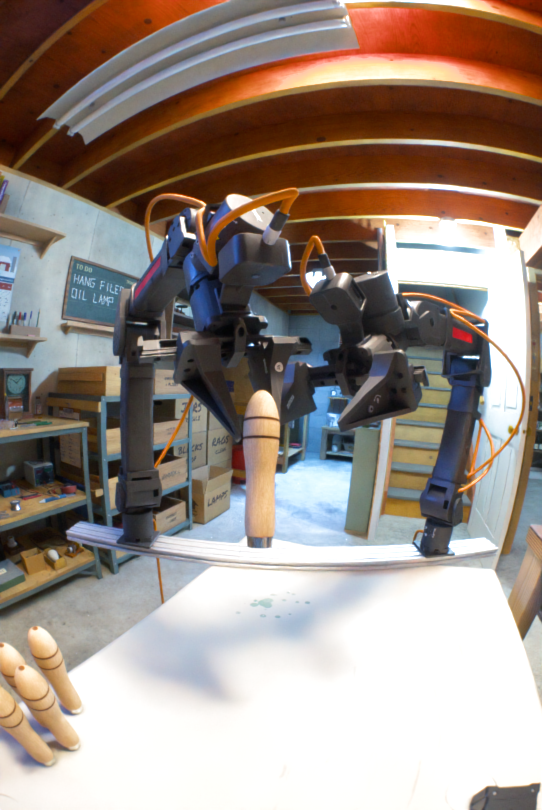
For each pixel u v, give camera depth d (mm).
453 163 1261
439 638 343
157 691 251
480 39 339
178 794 124
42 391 1586
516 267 1406
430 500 545
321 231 2394
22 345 1400
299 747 194
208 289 280
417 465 2953
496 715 183
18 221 1044
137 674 270
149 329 515
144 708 222
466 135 894
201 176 1784
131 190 1614
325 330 5156
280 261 222
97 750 149
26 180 1092
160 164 1518
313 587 497
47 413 1635
